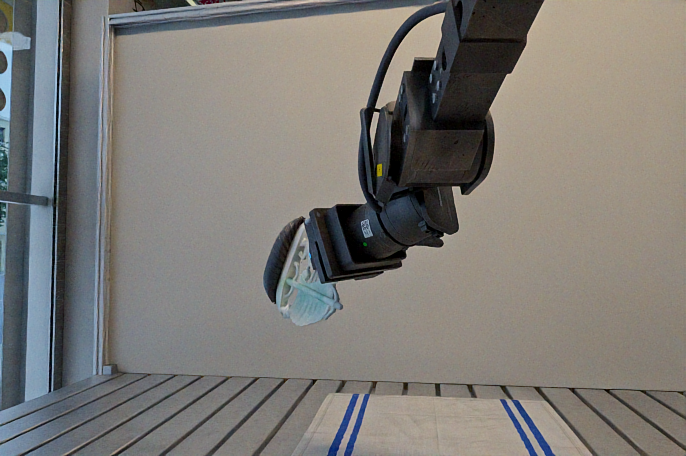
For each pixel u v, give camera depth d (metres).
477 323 0.793
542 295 0.779
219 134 0.895
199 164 0.898
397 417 0.636
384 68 0.337
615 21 0.786
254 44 0.894
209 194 0.891
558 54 0.798
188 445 0.555
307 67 0.873
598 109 0.782
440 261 0.810
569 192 0.782
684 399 0.698
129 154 0.925
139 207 0.914
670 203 0.754
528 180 0.794
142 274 0.904
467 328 0.796
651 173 0.762
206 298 0.879
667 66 0.768
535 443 0.545
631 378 0.748
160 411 0.676
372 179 0.366
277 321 0.853
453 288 0.804
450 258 0.808
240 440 0.568
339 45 0.865
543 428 0.591
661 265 0.751
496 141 0.807
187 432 0.599
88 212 1.038
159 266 0.899
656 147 0.763
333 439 0.565
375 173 0.374
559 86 0.795
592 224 0.772
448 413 0.649
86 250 1.033
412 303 0.814
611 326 0.758
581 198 0.778
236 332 0.864
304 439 0.566
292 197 0.862
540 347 0.774
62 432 0.603
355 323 0.828
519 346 0.780
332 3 0.865
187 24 0.921
